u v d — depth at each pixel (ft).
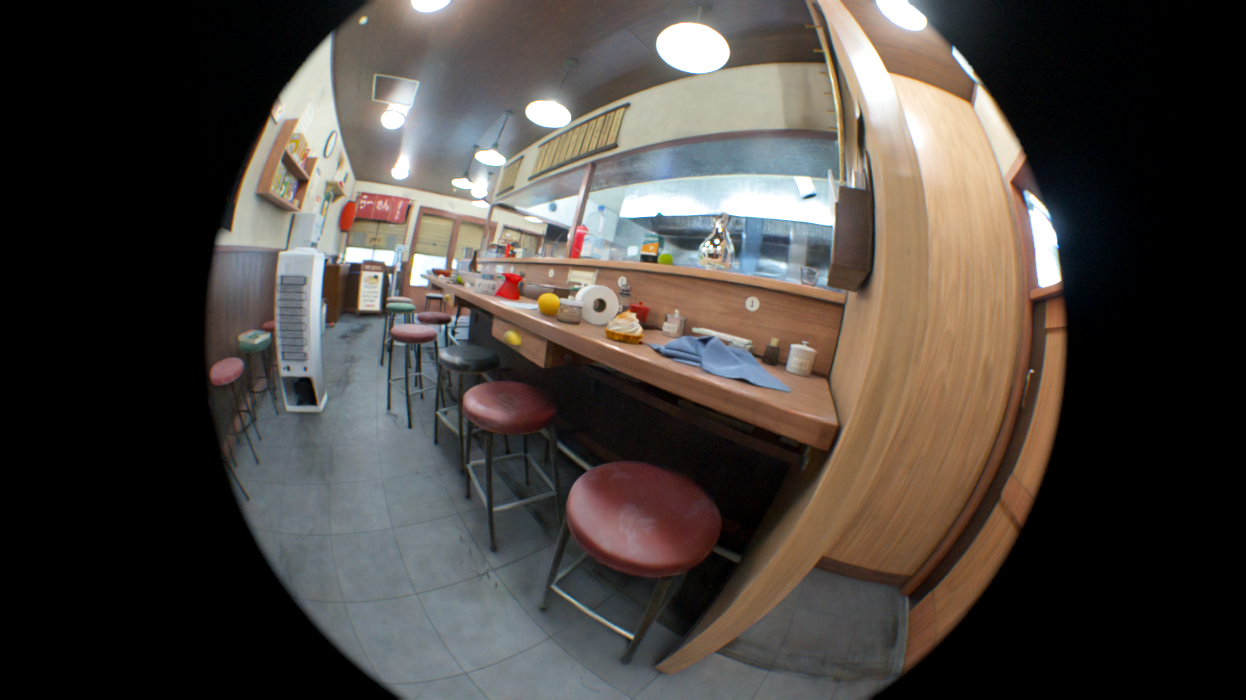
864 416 0.615
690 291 2.803
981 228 0.911
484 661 0.694
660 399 2.796
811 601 1.600
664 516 1.339
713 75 3.114
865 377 0.624
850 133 1.301
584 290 2.407
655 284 3.082
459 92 3.663
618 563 1.027
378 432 3.048
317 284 2.321
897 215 0.516
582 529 1.179
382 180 8.285
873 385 0.604
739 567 1.855
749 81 2.737
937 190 1.324
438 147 6.401
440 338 9.552
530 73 3.497
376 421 3.274
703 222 10.364
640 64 3.263
